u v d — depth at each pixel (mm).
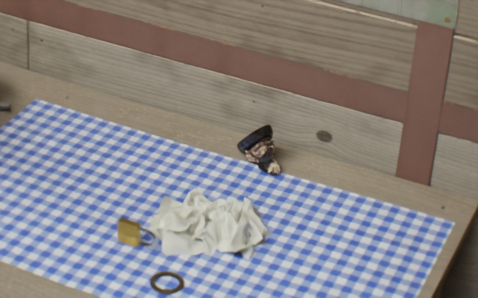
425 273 1787
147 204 1905
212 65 2086
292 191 1961
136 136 2079
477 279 2042
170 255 1792
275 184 1975
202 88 2120
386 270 1788
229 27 2043
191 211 1848
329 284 1754
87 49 2192
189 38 2083
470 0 1836
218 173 1994
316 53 1992
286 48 2012
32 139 2049
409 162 1999
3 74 2241
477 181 1964
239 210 1848
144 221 1864
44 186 1929
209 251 1801
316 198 1947
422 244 1851
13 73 2246
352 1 1917
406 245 1846
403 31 1908
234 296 1717
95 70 2205
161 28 2099
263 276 1762
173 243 1788
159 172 1985
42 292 1699
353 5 1926
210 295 1716
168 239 1789
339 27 1954
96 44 2179
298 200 1939
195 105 2142
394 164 2018
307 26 1978
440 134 1957
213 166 2009
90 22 2159
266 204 1924
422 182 2004
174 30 2090
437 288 1775
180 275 1741
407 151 1991
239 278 1755
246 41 2040
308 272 1776
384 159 2022
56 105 2152
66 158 2005
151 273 1752
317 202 1937
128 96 2197
